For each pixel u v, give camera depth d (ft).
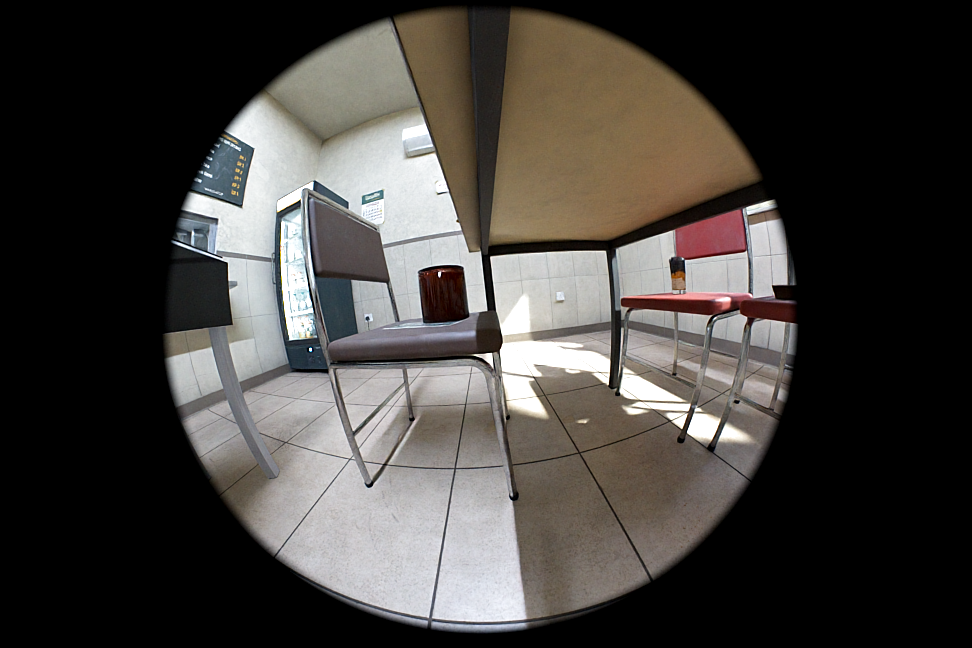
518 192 1.093
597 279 6.150
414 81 0.306
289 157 4.119
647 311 5.023
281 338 4.642
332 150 5.623
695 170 0.565
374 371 4.805
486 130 0.444
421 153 5.681
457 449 1.908
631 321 5.883
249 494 0.760
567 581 0.482
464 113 0.462
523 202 1.243
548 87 0.347
